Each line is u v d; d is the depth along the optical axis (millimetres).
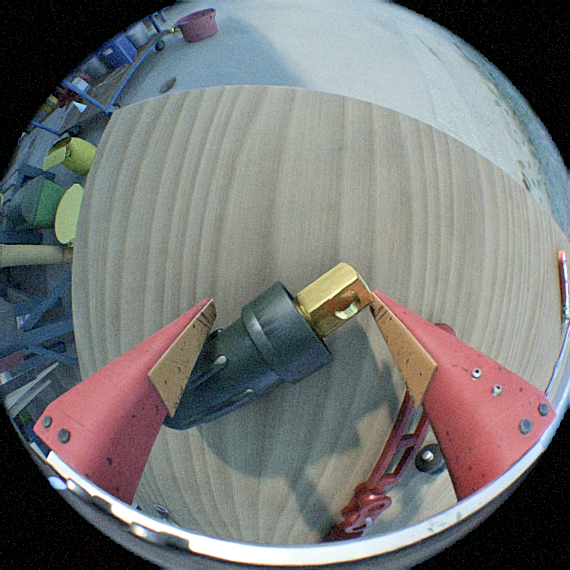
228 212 120
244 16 726
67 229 630
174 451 134
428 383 51
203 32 675
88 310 123
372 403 132
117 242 119
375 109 115
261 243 122
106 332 124
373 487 122
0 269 683
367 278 125
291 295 119
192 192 118
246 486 138
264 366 87
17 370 433
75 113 597
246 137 116
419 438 118
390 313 82
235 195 119
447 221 123
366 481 140
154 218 119
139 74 772
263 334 85
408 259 124
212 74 813
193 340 83
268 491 139
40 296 895
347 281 92
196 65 796
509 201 122
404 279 125
